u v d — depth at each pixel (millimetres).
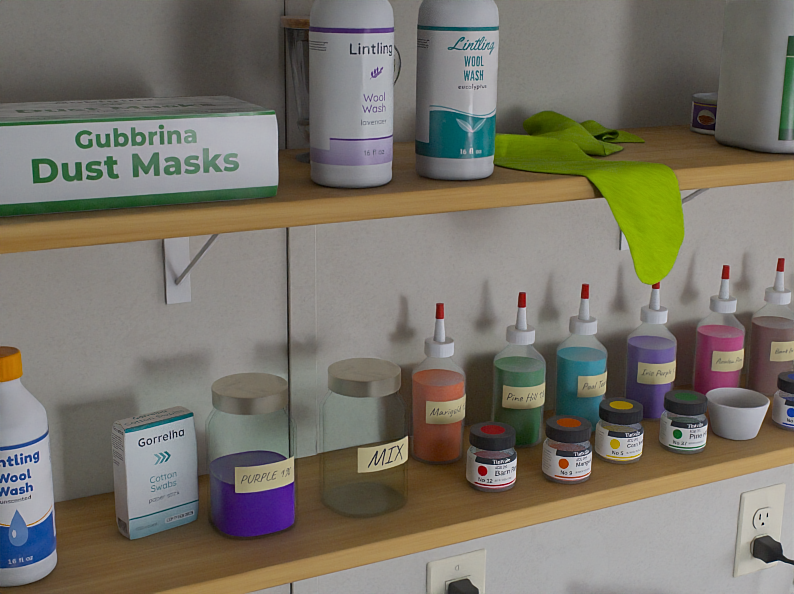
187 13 1070
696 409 1240
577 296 1355
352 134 927
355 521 1091
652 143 1211
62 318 1084
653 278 1066
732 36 1164
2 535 951
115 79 1054
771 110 1138
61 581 979
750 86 1152
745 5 1145
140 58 1060
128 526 1045
